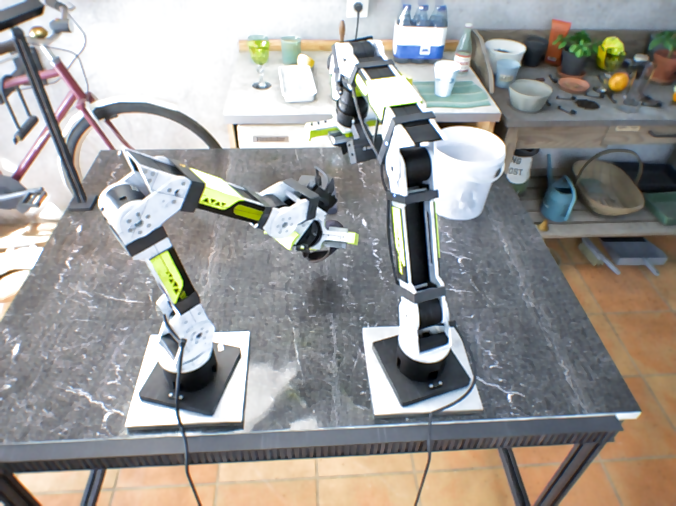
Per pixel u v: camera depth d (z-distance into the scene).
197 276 1.141
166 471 1.618
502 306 1.095
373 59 0.866
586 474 1.646
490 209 1.366
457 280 1.153
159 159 0.677
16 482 0.996
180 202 0.661
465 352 0.979
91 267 1.155
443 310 0.857
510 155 1.828
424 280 0.886
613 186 2.353
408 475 1.628
